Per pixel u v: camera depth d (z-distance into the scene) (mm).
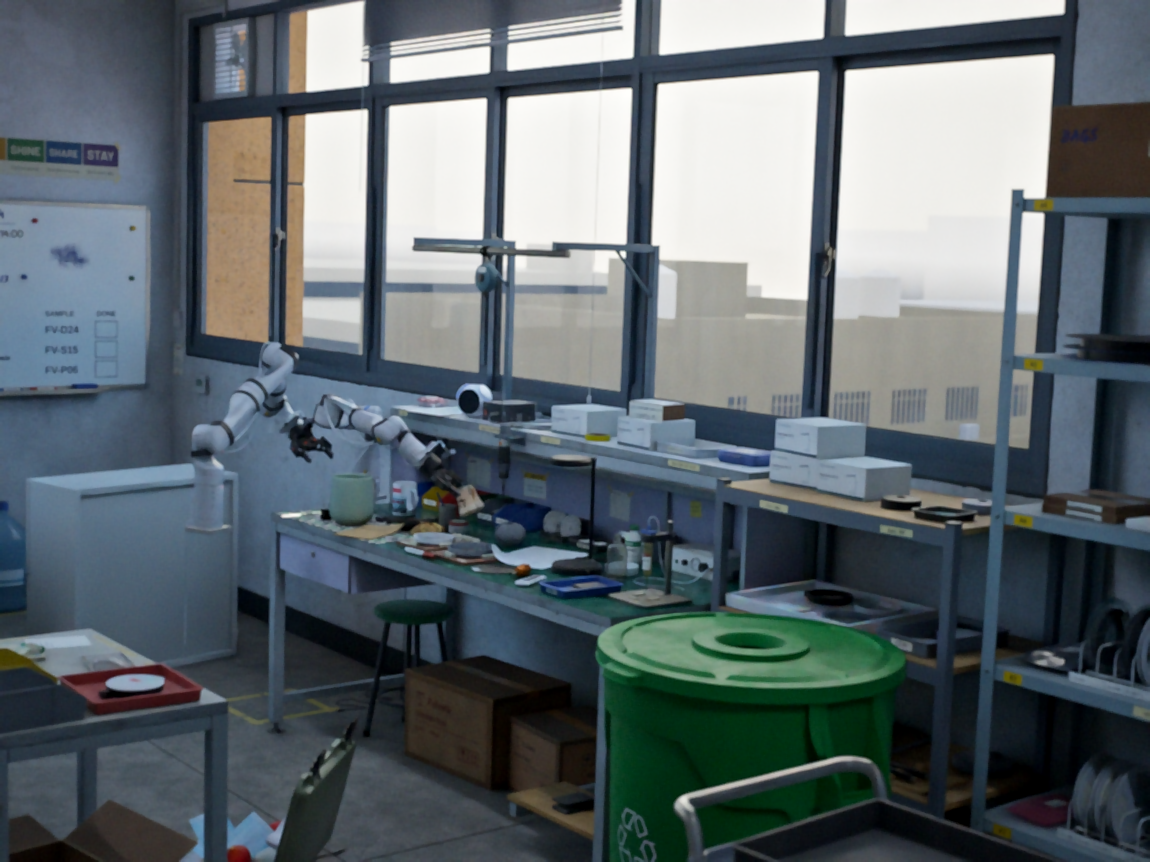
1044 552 4137
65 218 7678
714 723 3409
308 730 5824
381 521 5589
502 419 5549
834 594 4519
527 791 4786
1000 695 4263
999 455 3709
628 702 3544
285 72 7200
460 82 6060
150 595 6508
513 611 5940
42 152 7589
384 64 6562
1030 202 3617
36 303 7637
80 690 3642
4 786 3320
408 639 5872
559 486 5604
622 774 3618
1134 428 3920
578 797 4650
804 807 3432
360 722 5943
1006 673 3723
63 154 7652
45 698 3372
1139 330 3898
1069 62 4018
